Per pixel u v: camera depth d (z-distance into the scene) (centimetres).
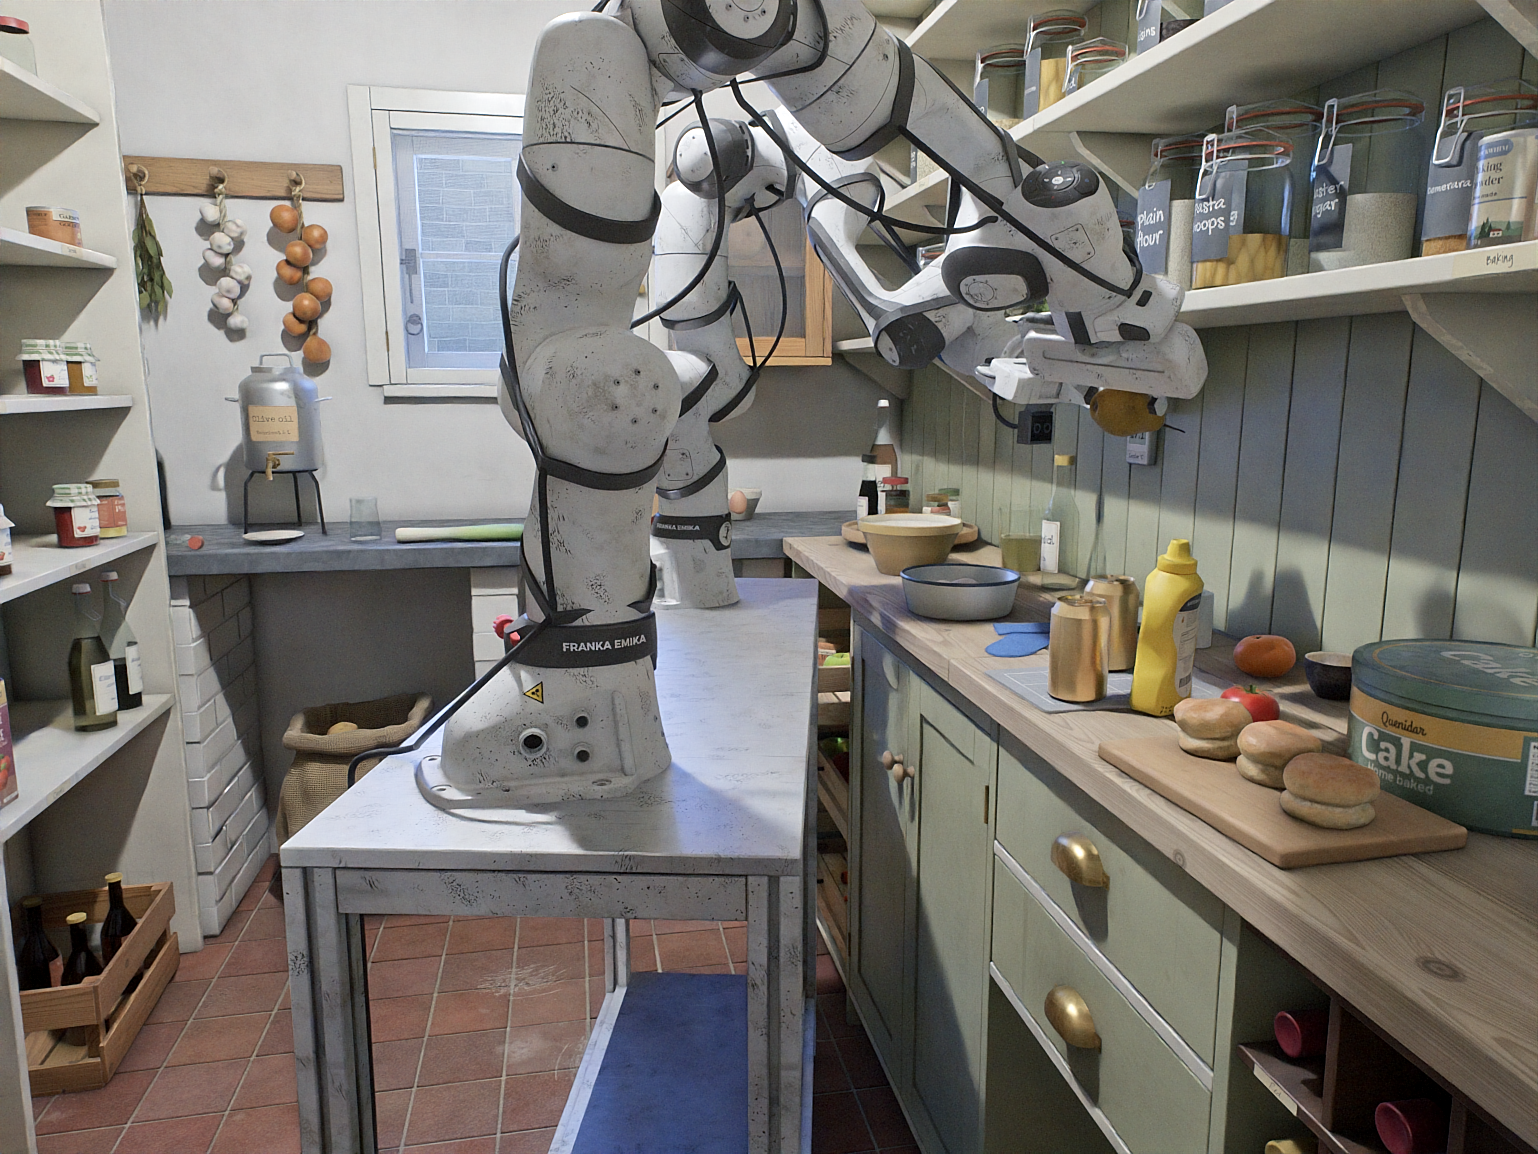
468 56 273.4
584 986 232.8
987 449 246.8
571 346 85.5
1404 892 79.9
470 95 273.9
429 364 293.7
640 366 83.9
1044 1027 125.2
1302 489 141.7
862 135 101.8
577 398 83.2
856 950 210.5
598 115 86.6
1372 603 130.2
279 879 283.3
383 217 275.1
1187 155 146.7
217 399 276.7
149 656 235.1
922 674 164.1
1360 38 118.1
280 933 255.9
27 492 225.4
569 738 93.0
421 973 238.3
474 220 280.1
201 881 251.9
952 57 221.2
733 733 108.7
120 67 260.6
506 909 82.9
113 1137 188.8
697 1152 147.0
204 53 263.1
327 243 275.0
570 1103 174.2
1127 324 111.4
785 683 126.6
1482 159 87.8
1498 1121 64.2
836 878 257.1
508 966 240.8
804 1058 185.4
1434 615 121.1
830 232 144.6
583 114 86.4
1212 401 160.6
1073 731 115.7
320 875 83.0
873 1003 200.1
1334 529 136.1
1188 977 95.0
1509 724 88.0
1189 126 157.7
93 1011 198.8
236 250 271.6
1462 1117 67.0
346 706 276.5
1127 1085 106.6
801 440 305.6
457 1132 188.6
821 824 268.9
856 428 307.9
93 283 220.9
